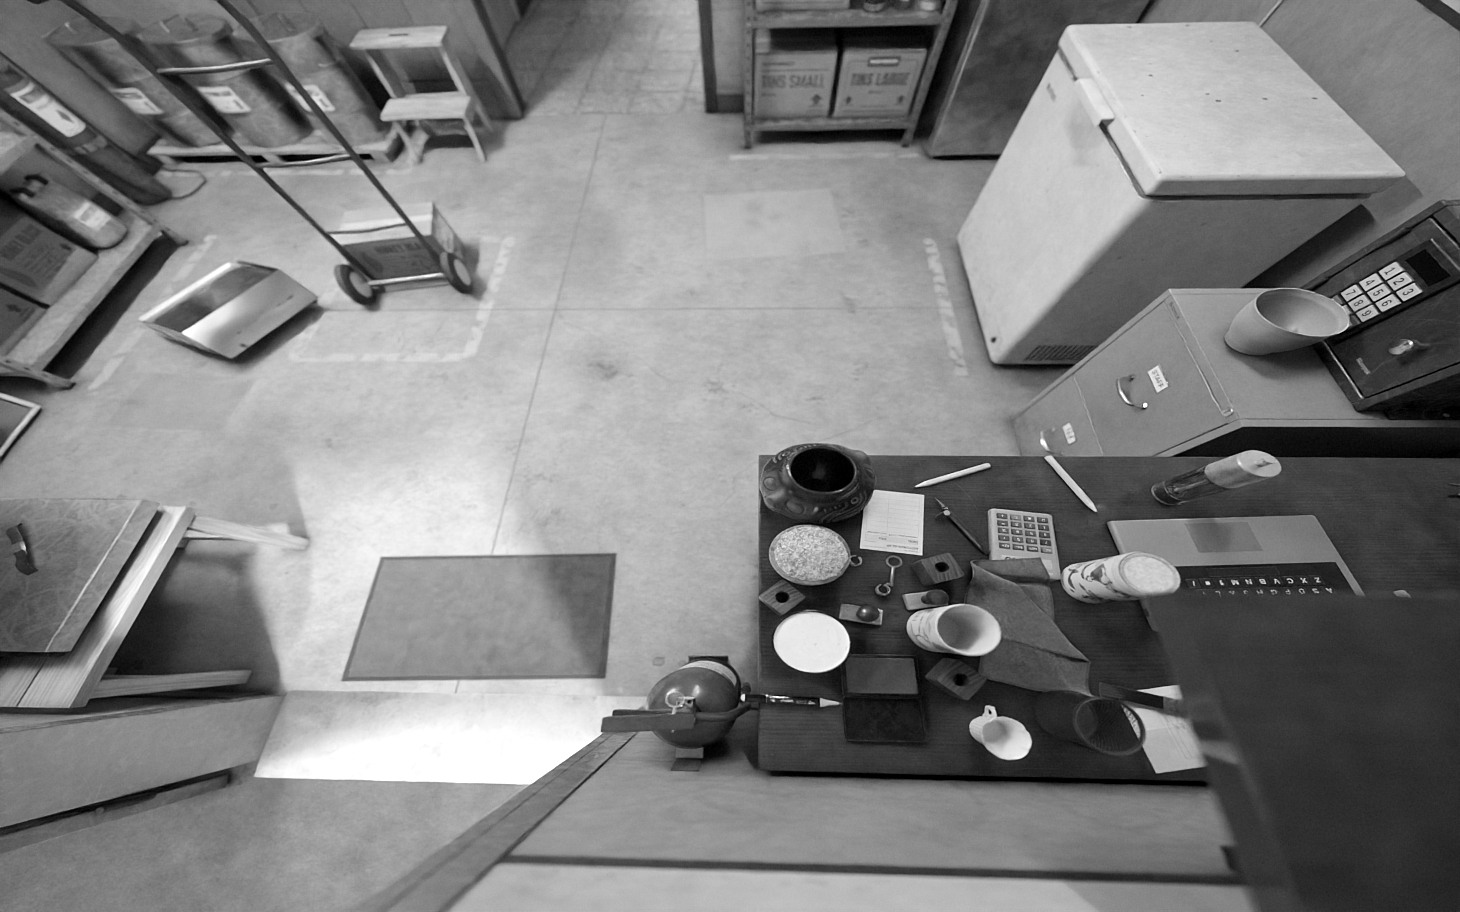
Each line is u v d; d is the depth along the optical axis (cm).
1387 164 108.1
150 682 118.4
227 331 183.9
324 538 161.5
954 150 241.2
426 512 165.0
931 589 78.1
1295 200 113.2
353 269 200.1
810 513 75.6
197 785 122.2
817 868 41.5
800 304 205.0
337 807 126.9
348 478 171.7
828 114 247.8
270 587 154.3
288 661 143.9
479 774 129.4
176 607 152.0
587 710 135.6
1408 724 26.1
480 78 255.8
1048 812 55.7
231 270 203.5
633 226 230.6
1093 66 130.7
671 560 155.3
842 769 67.1
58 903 119.2
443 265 194.5
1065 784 66.5
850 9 205.6
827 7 204.7
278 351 199.7
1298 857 23.7
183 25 216.1
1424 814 24.3
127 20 219.9
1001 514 82.1
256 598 152.8
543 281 215.0
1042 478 86.6
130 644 147.2
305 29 212.0
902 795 60.9
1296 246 126.5
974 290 198.2
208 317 177.9
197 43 211.3
